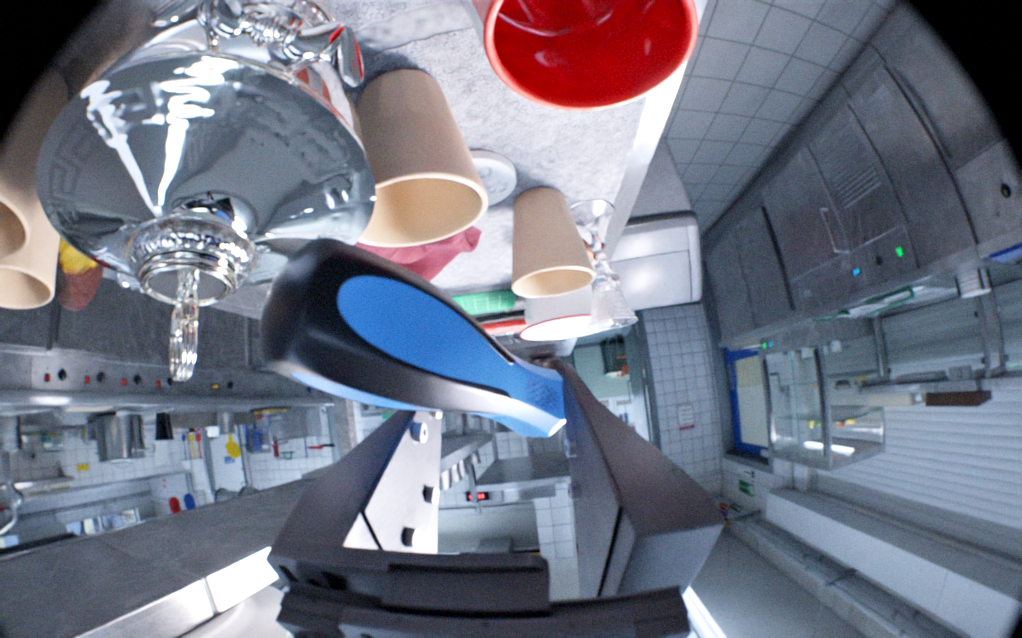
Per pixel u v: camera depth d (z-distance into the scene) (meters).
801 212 1.104
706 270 2.276
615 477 0.073
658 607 0.051
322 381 0.067
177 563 0.222
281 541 0.060
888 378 1.189
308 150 0.081
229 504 0.500
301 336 0.055
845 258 0.929
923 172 0.398
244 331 1.656
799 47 0.515
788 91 0.750
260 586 0.267
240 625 0.207
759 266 1.632
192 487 3.324
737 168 1.375
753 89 0.805
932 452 0.931
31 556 0.114
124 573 0.173
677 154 1.325
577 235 0.308
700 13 0.104
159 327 1.055
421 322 0.074
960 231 0.337
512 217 0.338
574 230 0.307
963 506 0.649
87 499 3.455
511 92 0.184
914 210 0.501
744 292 1.838
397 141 0.136
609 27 0.118
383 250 0.328
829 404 1.320
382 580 0.061
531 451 2.705
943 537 0.744
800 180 1.030
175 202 0.067
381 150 0.136
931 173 0.367
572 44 0.131
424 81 0.148
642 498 0.066
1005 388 0.333
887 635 0.933
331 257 0.057
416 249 0.377
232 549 0.283
